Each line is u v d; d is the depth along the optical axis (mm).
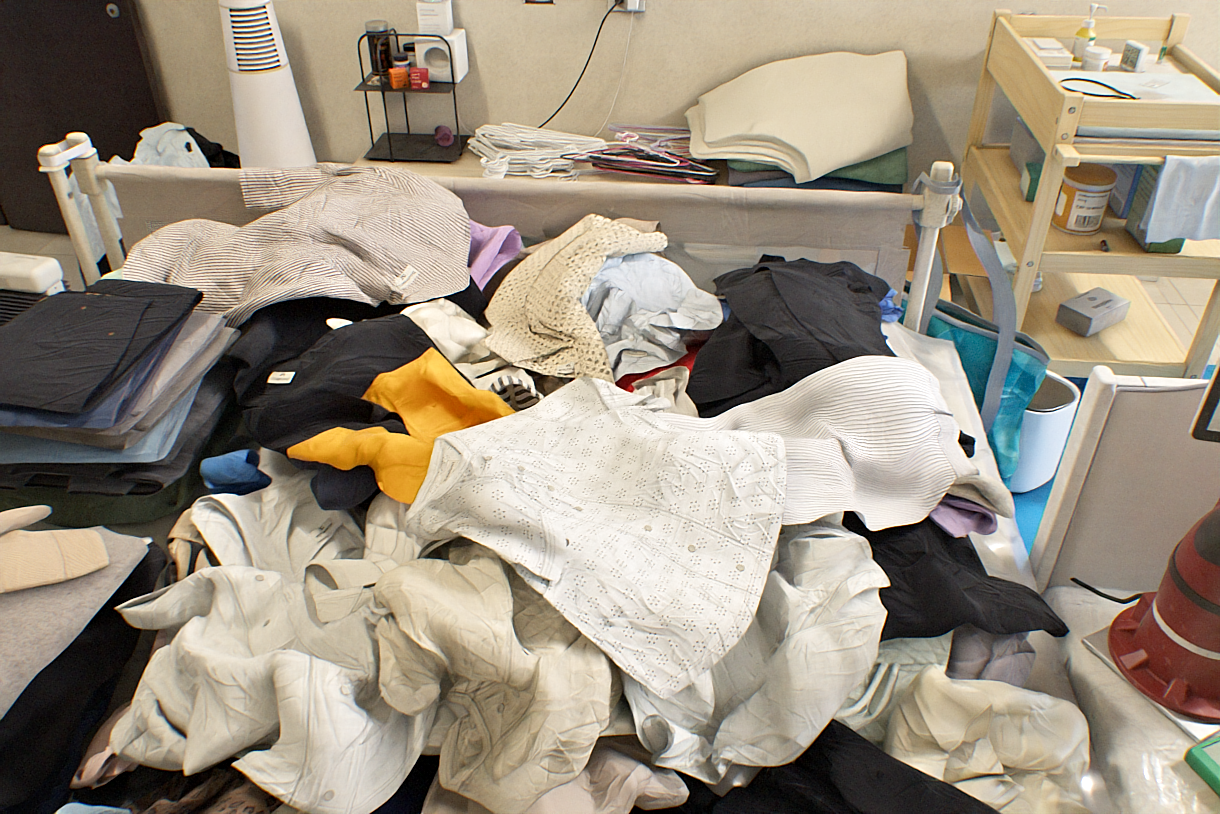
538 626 1086
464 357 1704
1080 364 2811
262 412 1456
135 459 1410
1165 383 1369
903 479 1412
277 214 1803
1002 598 1320
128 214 2174
